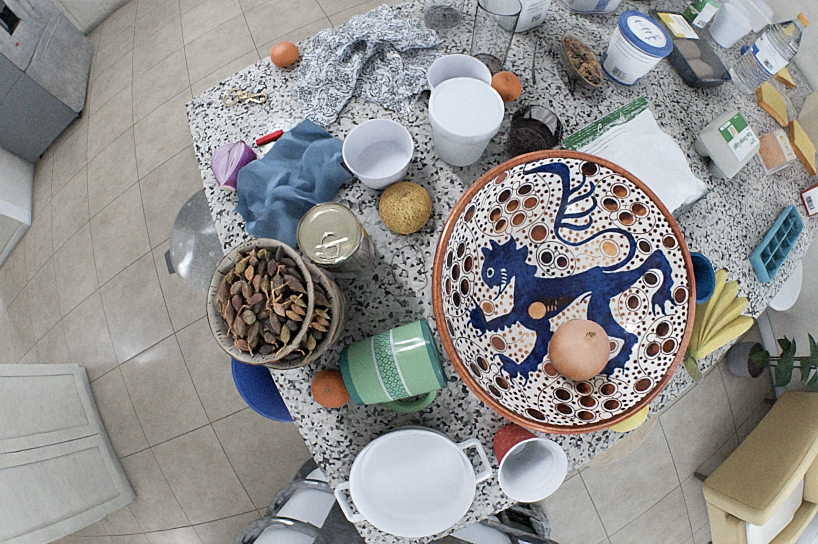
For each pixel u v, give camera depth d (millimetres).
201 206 822
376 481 416
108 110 1624
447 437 415
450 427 436
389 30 495
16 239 1449
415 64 515
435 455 422
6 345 1344
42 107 1265
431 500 410
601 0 522
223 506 1224
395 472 418
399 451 423
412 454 422
